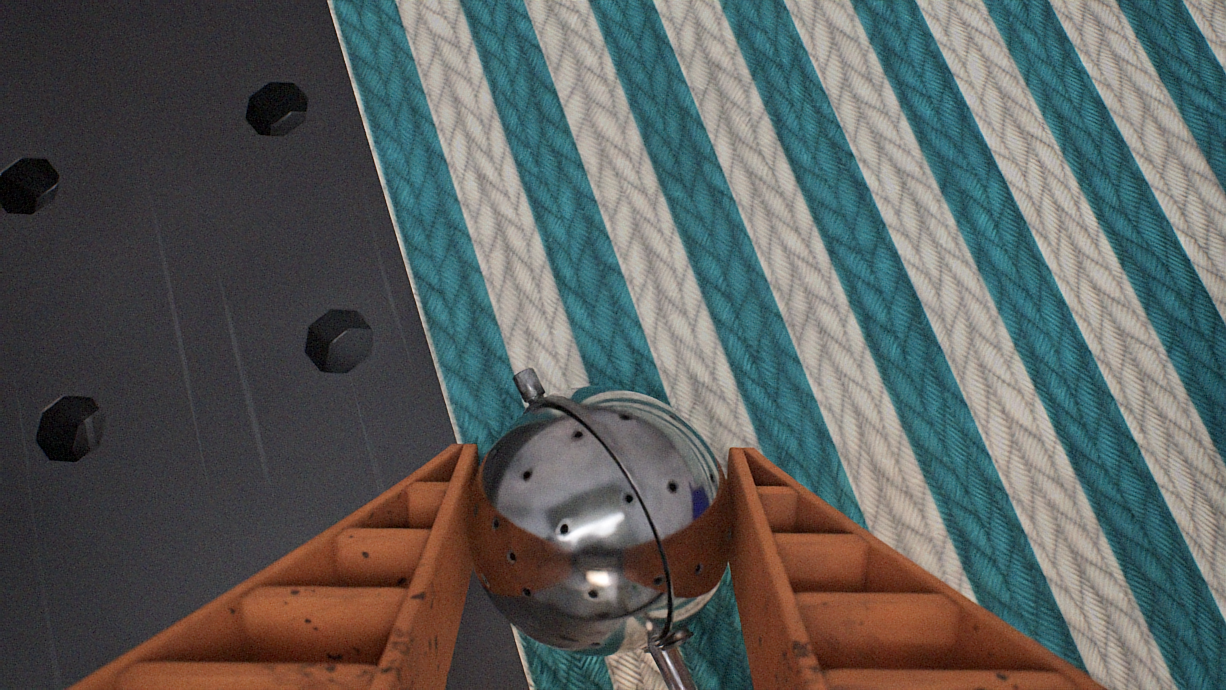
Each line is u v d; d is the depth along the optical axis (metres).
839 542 0.120
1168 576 0.155
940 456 0.162
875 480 0.161
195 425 0.171
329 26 0.193
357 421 0.170
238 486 0.167
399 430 0.169
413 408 0.170
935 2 0.186
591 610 0.123
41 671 0.160
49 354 0.175
